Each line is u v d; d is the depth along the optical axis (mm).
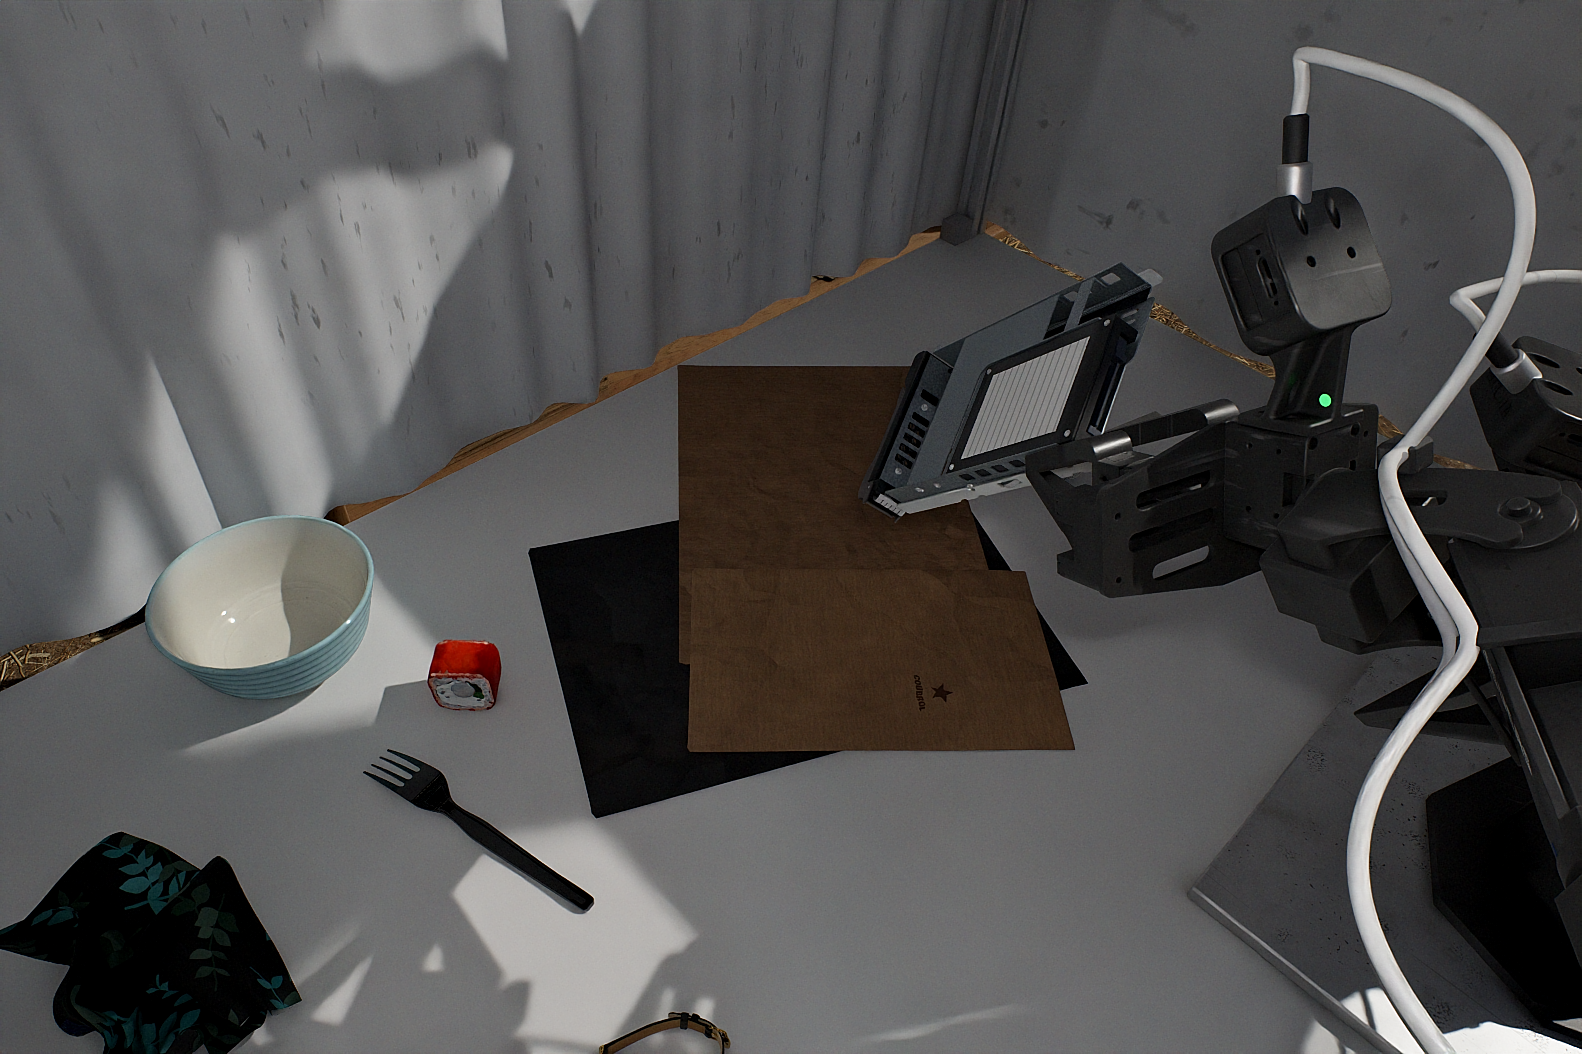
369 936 637
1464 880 686
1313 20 958
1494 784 741
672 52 894
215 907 601
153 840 672
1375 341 1039
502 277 878
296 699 755
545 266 914
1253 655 843
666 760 737
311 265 749
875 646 820
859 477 965
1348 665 842
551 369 990
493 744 739
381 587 836
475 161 802
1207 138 1081
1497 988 644
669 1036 606
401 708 756
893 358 1108
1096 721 786
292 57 658
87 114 611
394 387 848
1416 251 969
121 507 759
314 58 669
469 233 838
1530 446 362
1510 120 872
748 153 1001
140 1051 573
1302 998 646
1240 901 675
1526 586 284
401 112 743
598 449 973
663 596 847
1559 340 928
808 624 832
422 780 698
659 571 866
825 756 749
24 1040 583
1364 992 637
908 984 637
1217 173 1096
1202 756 770
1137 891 690
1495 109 872
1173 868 703
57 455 698
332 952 628
